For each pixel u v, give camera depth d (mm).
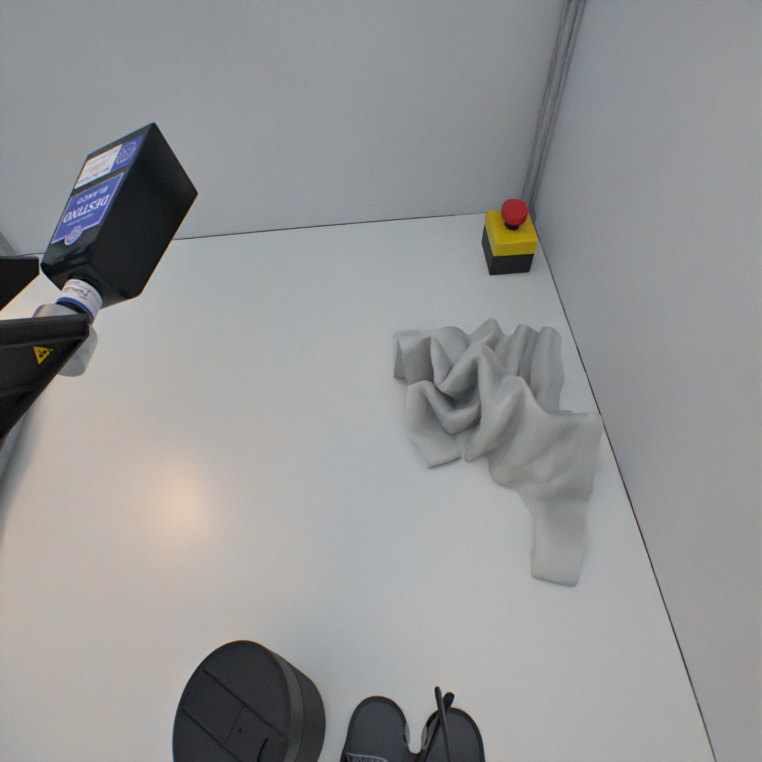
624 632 422
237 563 466
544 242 688
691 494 388
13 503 506
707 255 353
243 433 545
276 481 511
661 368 420
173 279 687
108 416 563
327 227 738
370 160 664
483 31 549
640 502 467
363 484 507
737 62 308
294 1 512
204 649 425
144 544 478
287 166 660
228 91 577
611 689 399
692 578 391
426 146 654
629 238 460
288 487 507
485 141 655
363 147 648
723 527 352
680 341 391
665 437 420
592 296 547
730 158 323
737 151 316
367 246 711
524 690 401
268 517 490
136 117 590
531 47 566
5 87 544
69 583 459
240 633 431
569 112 577
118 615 442
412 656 417
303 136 629
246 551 472
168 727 393
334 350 606
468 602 440
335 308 645
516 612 434
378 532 478
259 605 444
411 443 531
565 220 609
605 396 529
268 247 718
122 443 542
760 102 292
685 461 393
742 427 327
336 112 609
